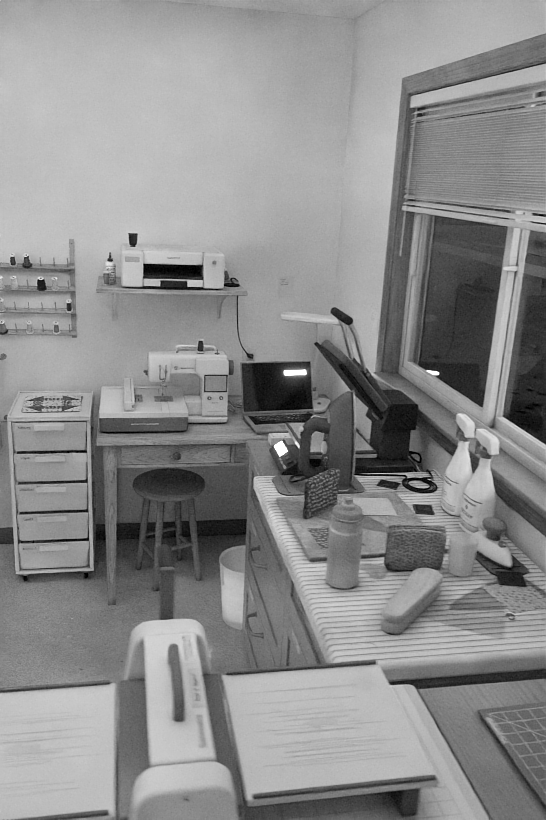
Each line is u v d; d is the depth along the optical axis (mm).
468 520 1982
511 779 1176
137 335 3523
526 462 2043
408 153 2738
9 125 3164
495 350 2215
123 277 3085
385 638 1522
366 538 1913
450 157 2397
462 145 2304
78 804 954
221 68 3250
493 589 1726
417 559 1780
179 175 3348
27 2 3045
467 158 2263
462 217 2292
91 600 3254
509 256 2131
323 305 3645
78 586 3357
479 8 2162
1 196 3239
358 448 2406
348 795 1002
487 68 2100
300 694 1178
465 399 2427
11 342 3427
